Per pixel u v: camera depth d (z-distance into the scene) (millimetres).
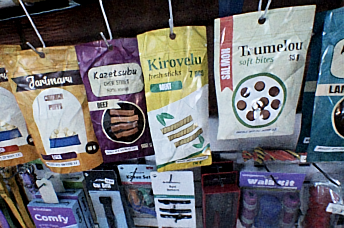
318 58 252
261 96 271
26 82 316
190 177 440
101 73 293
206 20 427
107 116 311
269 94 268
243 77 266
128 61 291
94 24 465
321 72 237
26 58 306
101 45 280
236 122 280
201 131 305
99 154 360
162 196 475
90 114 312
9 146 362
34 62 306
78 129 337
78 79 316
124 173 503
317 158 278
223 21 241
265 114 274
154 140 315
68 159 348
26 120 339
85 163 355
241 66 260
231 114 277
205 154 324
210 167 477
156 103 284
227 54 257
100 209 534
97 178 493
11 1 272
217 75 270
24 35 507
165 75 273
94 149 350
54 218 498
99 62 287
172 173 444
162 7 430
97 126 316
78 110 330
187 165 338
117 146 328
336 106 241
